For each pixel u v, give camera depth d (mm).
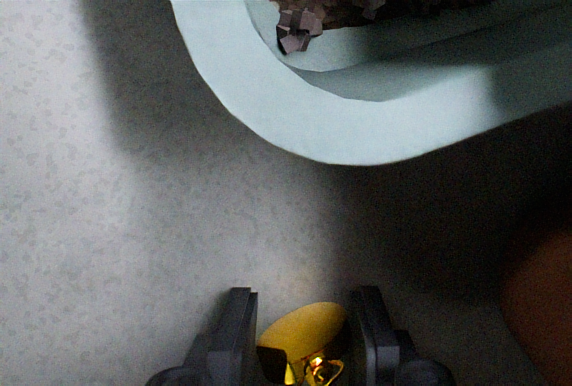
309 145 69
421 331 172
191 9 65
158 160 148
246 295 139
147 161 147
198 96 153
